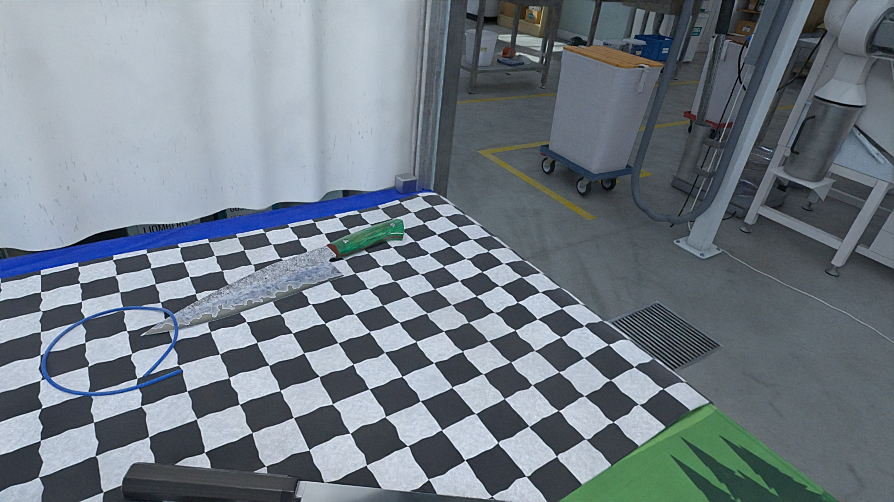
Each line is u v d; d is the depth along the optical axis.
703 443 0.508
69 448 0.437
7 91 0.581
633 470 0.474
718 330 1.955
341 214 0.828
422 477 0.445
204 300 0.603
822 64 2.250
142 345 0.546
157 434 0.456
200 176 0.757
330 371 0.539
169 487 0.396
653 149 3.694
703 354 1.828
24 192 0.636
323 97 0.805
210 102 0.726
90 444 0.442
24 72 0.586
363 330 0.598
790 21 1.944
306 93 0.770
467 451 0.471
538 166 3.209
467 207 2.638
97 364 0.518
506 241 2.379
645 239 2.522
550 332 0.618
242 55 0.703
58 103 0.627
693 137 2.247
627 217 2.712
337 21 0.767
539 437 0.492
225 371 0.526
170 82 0.674
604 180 2.988
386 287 0.673
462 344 0.593
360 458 0.455
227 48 0.699
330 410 0.496
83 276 0.634
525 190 2.884
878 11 1.853
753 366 1.798
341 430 0.478
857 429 1.593
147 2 0.621
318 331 0.589
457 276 0.707
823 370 1.815
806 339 1.958
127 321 0.574
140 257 0.679
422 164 0.908
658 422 0.513
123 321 0.574
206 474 0.405
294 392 0.511
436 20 0.797
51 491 0.405
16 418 0.457
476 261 0.737
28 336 0.541
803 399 1.683
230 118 0.748
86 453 0.435
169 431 0.460
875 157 2.169
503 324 0.629
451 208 0.868
